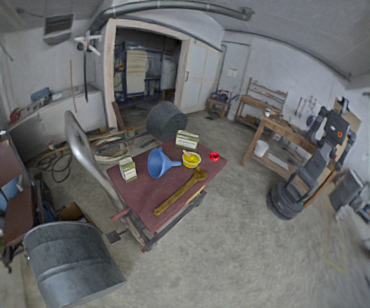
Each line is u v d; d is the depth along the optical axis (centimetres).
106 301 33.3
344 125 38.3
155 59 300.5
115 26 102.3
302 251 67.5
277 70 222.9
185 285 60.4
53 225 32.3
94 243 45.9
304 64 154.8
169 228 83.6
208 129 274.3
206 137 242.3
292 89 216.8
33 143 101.8
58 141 142.0
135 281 57.5
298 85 198.8
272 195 121.7
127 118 269.7
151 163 70.4
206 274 68.7
